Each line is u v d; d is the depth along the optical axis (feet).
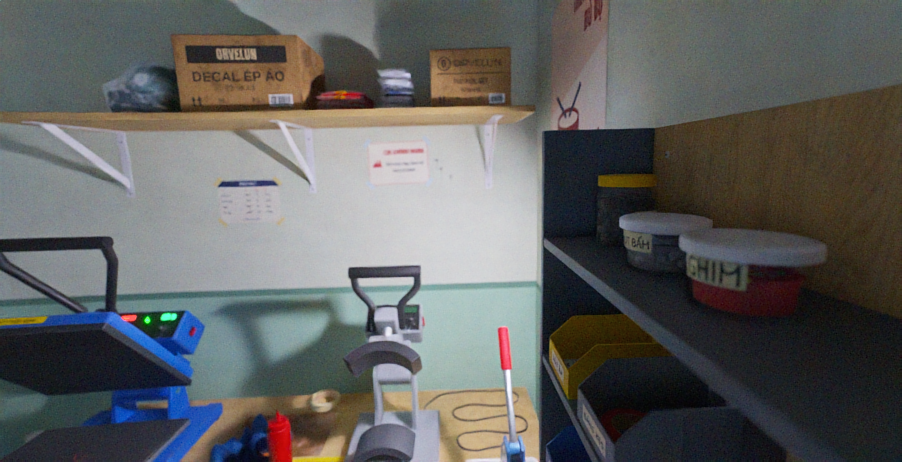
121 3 4.127
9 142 4.312
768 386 0.659
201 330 4.461
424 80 4.298
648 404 1.534
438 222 4.538
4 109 4.262
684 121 1.713
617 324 1.933
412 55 4.257
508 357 3.019
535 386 4.854
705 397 1.539
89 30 4.160
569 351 1.954
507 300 4.698
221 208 4.455
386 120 3.725
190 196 4.432
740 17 1.395
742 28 1.386
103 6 4.129
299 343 4.722
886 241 0.946
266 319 4.668
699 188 1.579
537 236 4.542
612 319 1.929
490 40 4.251
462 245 4.585
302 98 3.461
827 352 0.770
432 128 4.377
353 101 3.578
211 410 4.245
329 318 4.683
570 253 1.614
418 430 3.843
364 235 4.542
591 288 2.007
